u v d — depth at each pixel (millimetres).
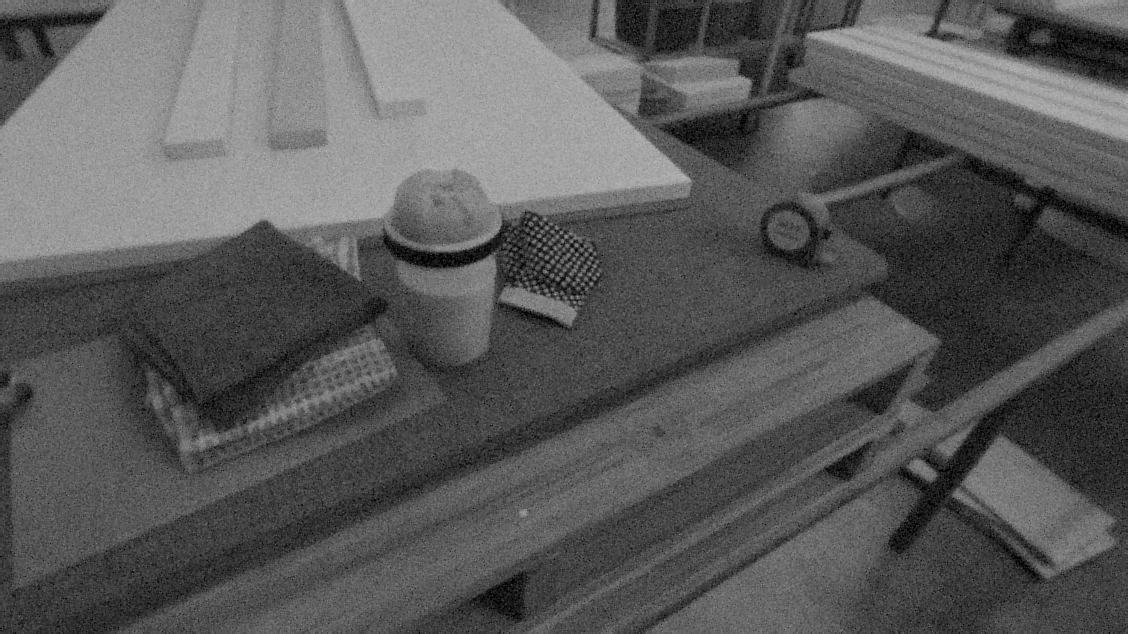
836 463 793
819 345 645
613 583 555
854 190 1486
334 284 532
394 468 462
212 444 439
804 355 631
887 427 726
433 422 492
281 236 592
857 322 679
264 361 459
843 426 696
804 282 675
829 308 697
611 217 767
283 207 675
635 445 528
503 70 1087
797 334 658
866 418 708
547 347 570
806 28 4069
